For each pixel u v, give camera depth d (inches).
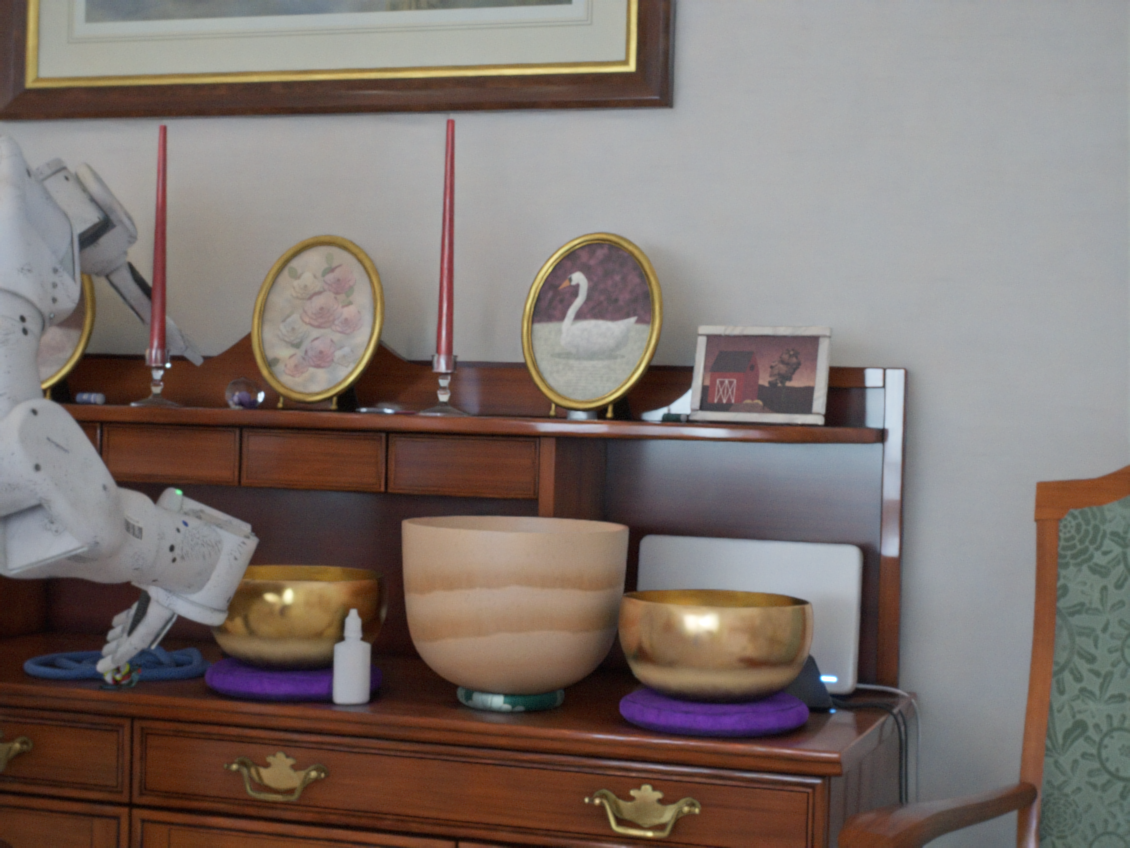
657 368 101.73
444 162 107.57
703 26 102.98
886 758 94.67
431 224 107.83
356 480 98.74
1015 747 98.19
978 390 98.66
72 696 91.89
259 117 110.81
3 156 74.05
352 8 108.63
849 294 100.66
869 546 98.35
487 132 106.77
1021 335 97.98
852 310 100.62
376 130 108.82
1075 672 89.75
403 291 108.36
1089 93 96.90
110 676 92.19
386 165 108.64
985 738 98.64
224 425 109.55
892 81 99.92
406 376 105.77
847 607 95.75
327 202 109.77
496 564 85.65
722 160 102.70
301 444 99.68
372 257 108.93
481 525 94.97
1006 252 98.19
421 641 88.38
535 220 105.94
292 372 102.63
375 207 108.86
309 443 99.54
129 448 102.77
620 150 104.43
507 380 103.97
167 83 111.86
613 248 98.47
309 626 89.33
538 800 85.70
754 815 82.71
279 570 96.96
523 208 106.15
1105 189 96.69
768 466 99.93
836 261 100.86
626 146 104.33
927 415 99.46
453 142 99.45
